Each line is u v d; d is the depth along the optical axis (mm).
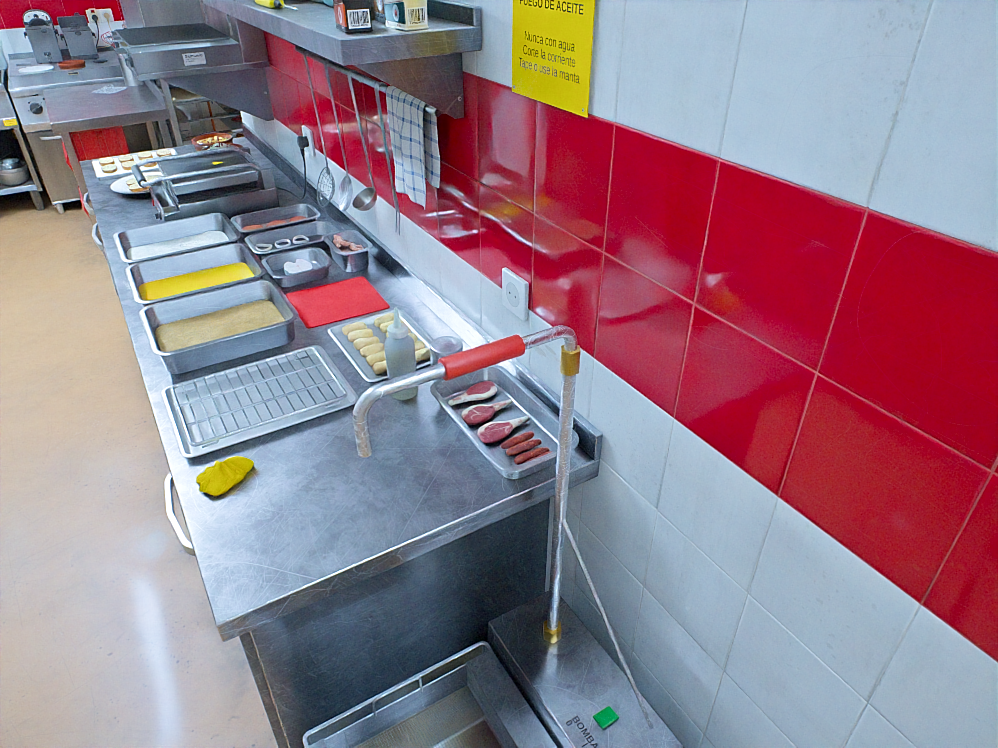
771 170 773
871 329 724
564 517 1196
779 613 978
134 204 2410
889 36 623
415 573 1393
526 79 1116
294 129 2429
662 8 840
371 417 1381
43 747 1711
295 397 1438
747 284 852
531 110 1143
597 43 958
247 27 2351
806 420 835
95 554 2228
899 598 793
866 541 810
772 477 911
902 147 641
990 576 690
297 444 1313
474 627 1600
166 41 2360
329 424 1364
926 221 642
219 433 1341
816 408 816
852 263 721
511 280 1352
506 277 1366
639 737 1221
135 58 2230
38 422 2811
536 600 1466
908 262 669
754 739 1119
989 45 558
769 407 880
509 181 1270
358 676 1462
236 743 1716
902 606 793
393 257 1878
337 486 1216
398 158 1536
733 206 835
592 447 1255
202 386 1475
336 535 1121
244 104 2534
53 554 2229
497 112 1236
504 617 1432
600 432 1240
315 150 2283
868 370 741
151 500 2431
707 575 1099
